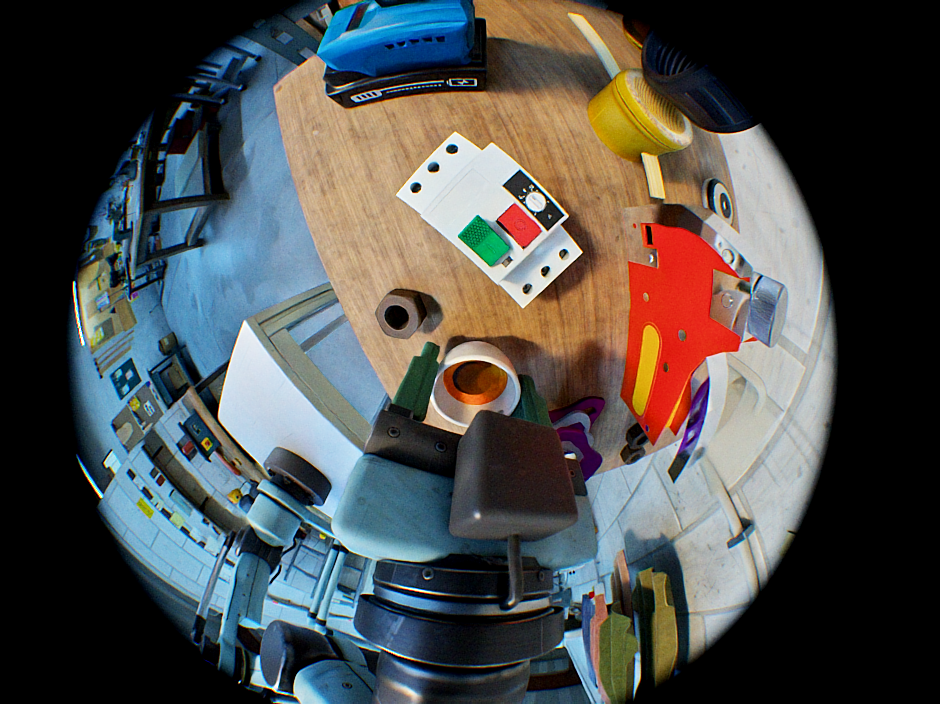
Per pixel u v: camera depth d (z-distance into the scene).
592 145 0.087
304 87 0.062
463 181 0.071
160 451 0.468
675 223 0.062
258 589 0.106
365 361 1.408
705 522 0.130
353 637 0.184
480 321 0.167
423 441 0.075
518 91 0.073
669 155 0.066
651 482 0.366
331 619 0.999
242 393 0.272
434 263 0.149
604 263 0.132
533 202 0.071
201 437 0.696
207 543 0.500
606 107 0.053
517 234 0.077
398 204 0.129
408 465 0.066
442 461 0.070
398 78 0.060
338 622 1.031
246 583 0.098
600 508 0.783
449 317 0.168
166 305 1.408
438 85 0.071
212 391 0.805
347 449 0.286
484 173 0.068
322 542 1.601
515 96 0.077
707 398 0.067
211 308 1.338
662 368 0.111
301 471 0.314
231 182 0.753
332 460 0.313
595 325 0.156
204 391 0.817
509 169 0.066
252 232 0.989
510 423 0.064
